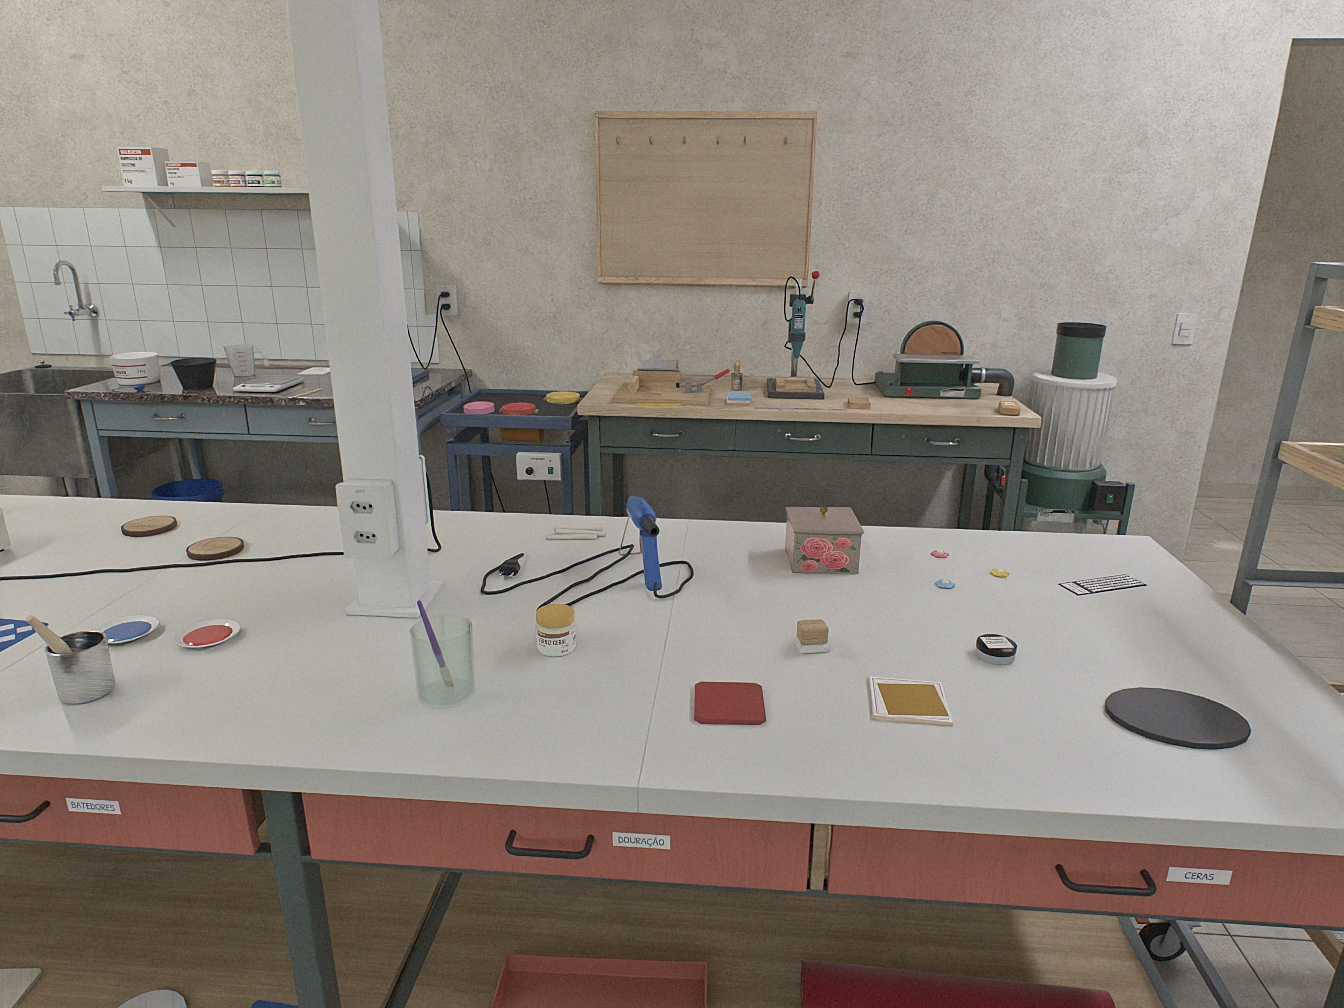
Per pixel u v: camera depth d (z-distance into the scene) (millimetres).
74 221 3508
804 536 1532
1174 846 985
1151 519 3558
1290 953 1870
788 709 1133
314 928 1144
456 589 1476
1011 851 1005
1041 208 3213
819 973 1445
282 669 1217
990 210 3229
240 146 3368
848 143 3193
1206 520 4492
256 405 3069
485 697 1153
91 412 3125
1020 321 3348
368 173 1174
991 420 2849
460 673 1212
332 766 1009
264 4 3198
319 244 1209
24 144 3431
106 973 1536
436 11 3160
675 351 3491
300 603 1419
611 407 2936
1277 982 1800
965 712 1130
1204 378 3362
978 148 3164
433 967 1555
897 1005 1408
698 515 3709
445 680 1158
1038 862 1007
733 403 2957
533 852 1016
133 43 3278
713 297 3410
